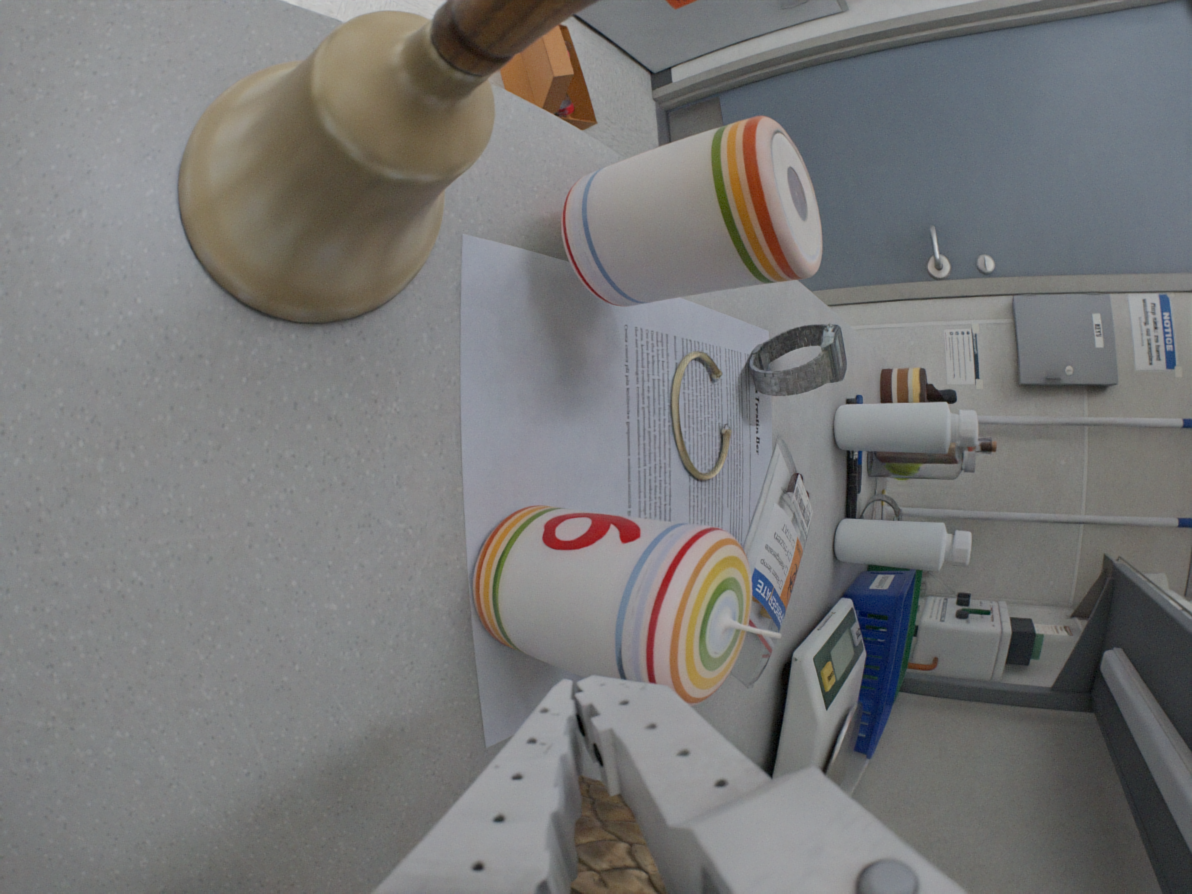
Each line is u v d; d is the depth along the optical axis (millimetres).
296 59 104
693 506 264
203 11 79
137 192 79
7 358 60
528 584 142
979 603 846
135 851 70
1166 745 222
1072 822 313
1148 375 779
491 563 155
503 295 169
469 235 157
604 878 118
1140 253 799
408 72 71
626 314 220
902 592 494
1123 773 303
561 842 62
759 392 329
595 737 85
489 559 156
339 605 127
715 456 282
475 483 163
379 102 73
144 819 74
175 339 93
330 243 101
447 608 154
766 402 338
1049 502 998
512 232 171
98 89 65
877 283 1412
